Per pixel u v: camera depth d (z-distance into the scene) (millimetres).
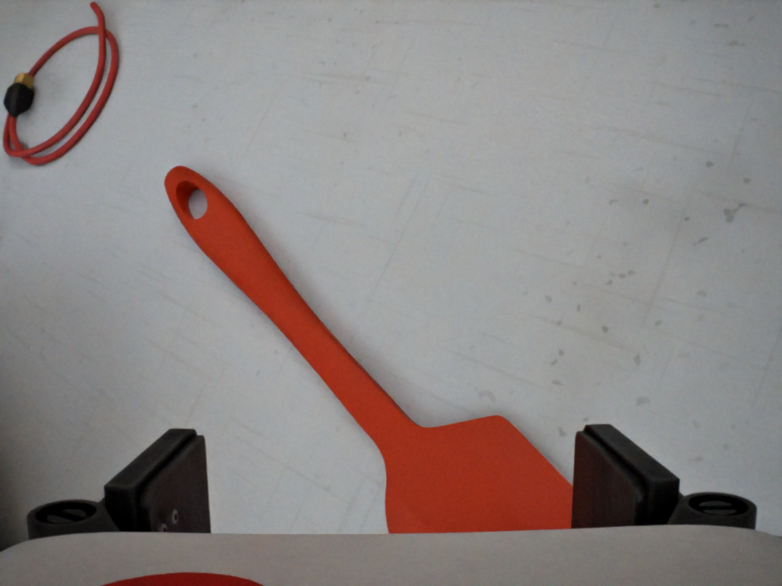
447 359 214
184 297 276
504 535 77
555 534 77
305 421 230
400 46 268
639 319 190
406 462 202
